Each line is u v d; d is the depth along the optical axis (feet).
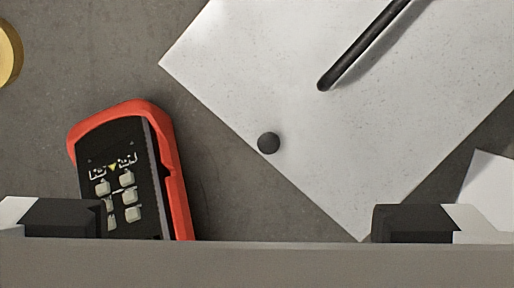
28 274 0.227
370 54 1.726
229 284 0.224
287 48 1.757
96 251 0.246
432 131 1.740
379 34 1.611
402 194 1.785
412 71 1.718
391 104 1.743
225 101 1.811
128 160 1.967
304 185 1.822
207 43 1.787
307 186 1.821
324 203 1.823
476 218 0.395
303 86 1.770
